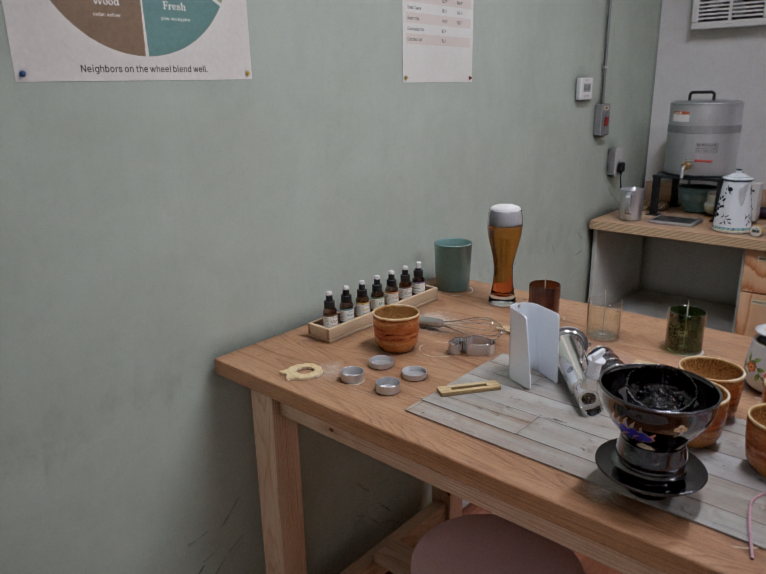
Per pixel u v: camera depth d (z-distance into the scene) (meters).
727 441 1.015
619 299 3.069
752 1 2.626
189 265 1.312
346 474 1.809
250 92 1.349
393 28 1.637
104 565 1.286
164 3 1.176
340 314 1.510
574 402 1.149
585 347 1.283
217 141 1.310
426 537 1.230
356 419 1.116
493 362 1.322
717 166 2.600
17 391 1.102
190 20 1.220
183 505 1.406
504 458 0.987
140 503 1.324
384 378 1.233
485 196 2.095
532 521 1.003
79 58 1.082
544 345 1.238
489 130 2.045
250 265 1.428
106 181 1.154
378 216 1.720
